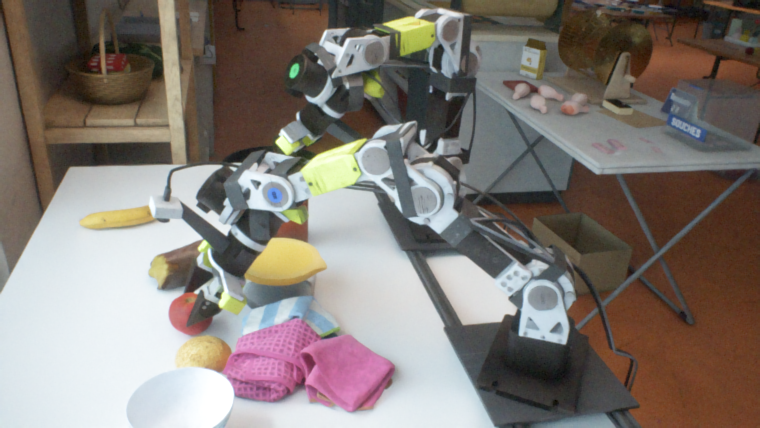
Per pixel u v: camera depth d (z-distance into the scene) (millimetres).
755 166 2086
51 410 783
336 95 1010
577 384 840
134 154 2398
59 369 851
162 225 1240
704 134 2085
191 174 1478
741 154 2106
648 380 2175
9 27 1395
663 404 2070
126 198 1339
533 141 3285
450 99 1126
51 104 1643
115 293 1020
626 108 2452
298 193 835
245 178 834
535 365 844
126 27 2521
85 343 903
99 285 1038
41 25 1692
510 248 817
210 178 873
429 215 790
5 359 862
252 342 874
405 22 1055
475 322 1014
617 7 5342
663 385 2156
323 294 1058
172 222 1255
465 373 899
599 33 2817
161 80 1926
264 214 867
